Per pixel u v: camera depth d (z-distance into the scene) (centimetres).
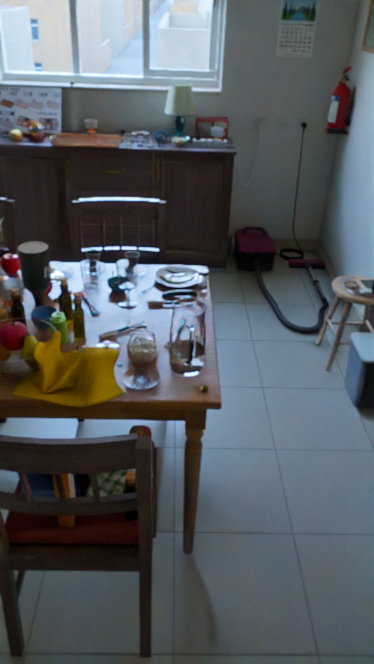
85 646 171.8
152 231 388.2
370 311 320.4
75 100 380.9
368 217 327.3
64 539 151.7
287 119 388.1
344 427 262.7
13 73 380.6
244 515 216.7
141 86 381.8
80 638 173.8
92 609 182.0
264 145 398.4
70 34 371.6
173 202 377.5
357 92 352.5
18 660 167.5
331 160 404.6
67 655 169.3
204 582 191.7
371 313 318.7
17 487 165.5
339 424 264.4
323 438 255.7
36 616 179.3
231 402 275.5
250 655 171.5
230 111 385.9
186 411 163.6
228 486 229.0
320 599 187.8
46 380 156.0
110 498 135.0
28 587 187.8
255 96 381.0
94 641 173.2
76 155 360.0
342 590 191.0
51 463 121.0
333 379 294.9
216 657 170.4
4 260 216.1
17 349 161.0
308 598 188.0
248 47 365.1
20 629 165.6
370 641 176.3
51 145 355.9
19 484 166.3
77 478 167.9
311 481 233.0
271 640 175.4
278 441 252.9
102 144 361.2
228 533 209.3
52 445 118.2
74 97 379.8
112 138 376.2
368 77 333.0
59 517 151.4
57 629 176.0
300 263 409.4
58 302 201.8
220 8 361.9
